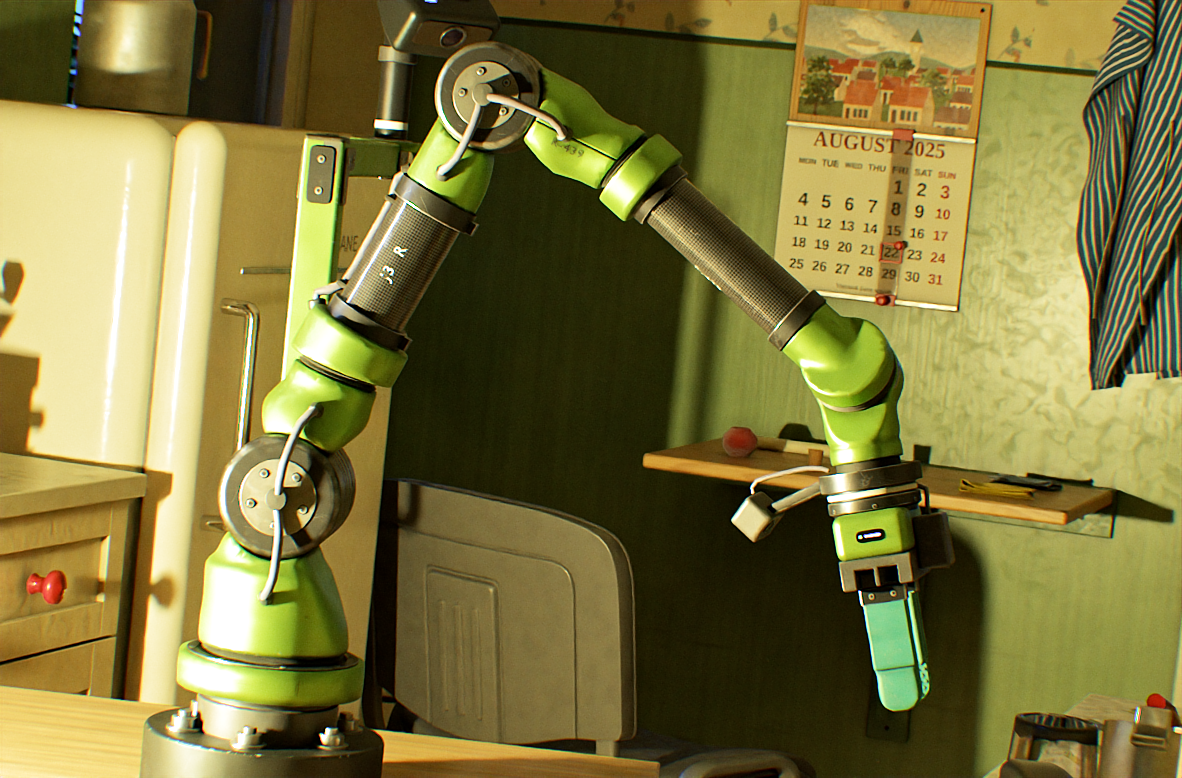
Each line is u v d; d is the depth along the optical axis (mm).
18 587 3033
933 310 4930
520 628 3765
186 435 3292
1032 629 4894
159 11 3634
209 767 2056
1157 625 4827
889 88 4935
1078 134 4843
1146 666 4835
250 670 2066
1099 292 4796
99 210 3307
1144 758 2376
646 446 5100
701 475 5070
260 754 2052
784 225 5001
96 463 3320
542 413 5160
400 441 5248
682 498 5082
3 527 2975
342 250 3607
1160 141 4715
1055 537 4877
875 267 4952
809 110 4980
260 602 2074
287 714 2087
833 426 2048
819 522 5005
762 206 5019
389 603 3928
